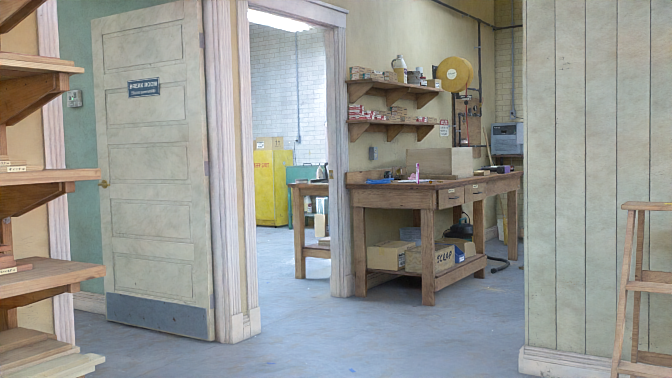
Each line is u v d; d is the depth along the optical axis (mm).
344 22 4657
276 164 9014
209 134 3641
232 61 3664
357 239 4710
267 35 9489
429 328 3876
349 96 4722
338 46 4613
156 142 3839
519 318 4046
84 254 4537
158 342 3734
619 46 2762
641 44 2713
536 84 2972
